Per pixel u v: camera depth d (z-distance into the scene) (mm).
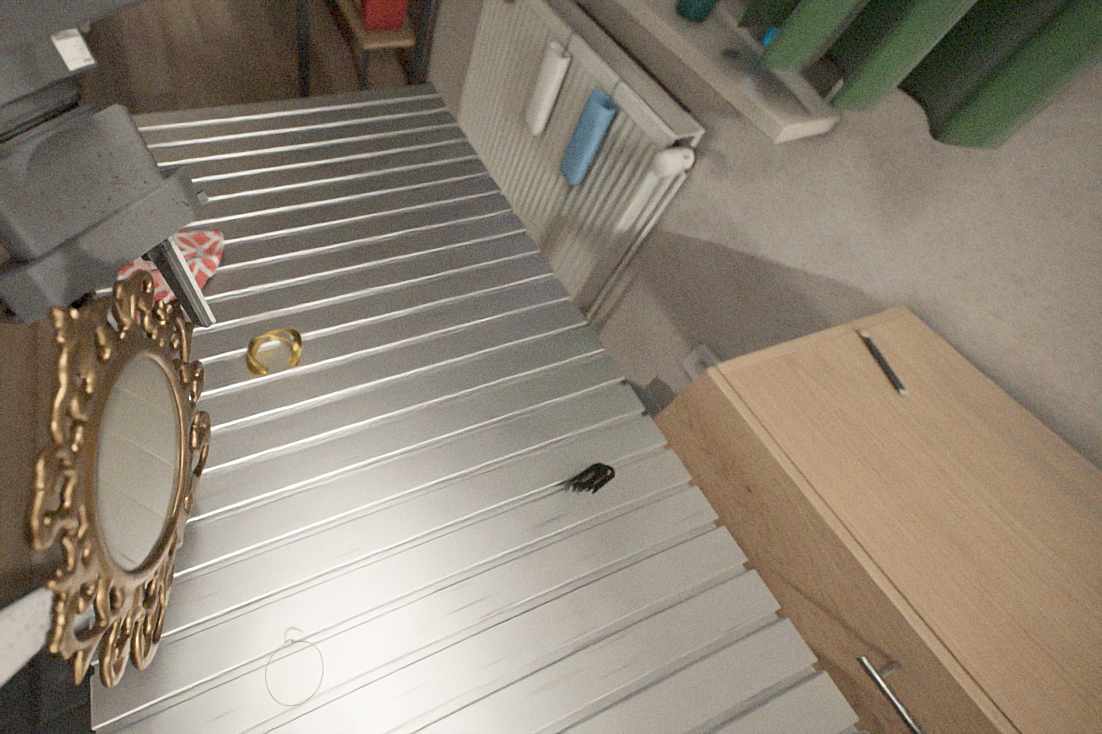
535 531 606
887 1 767
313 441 646
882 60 714
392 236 853
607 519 636
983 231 838
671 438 899
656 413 1374
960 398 823
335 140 967
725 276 1229
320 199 876
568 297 815
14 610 170
